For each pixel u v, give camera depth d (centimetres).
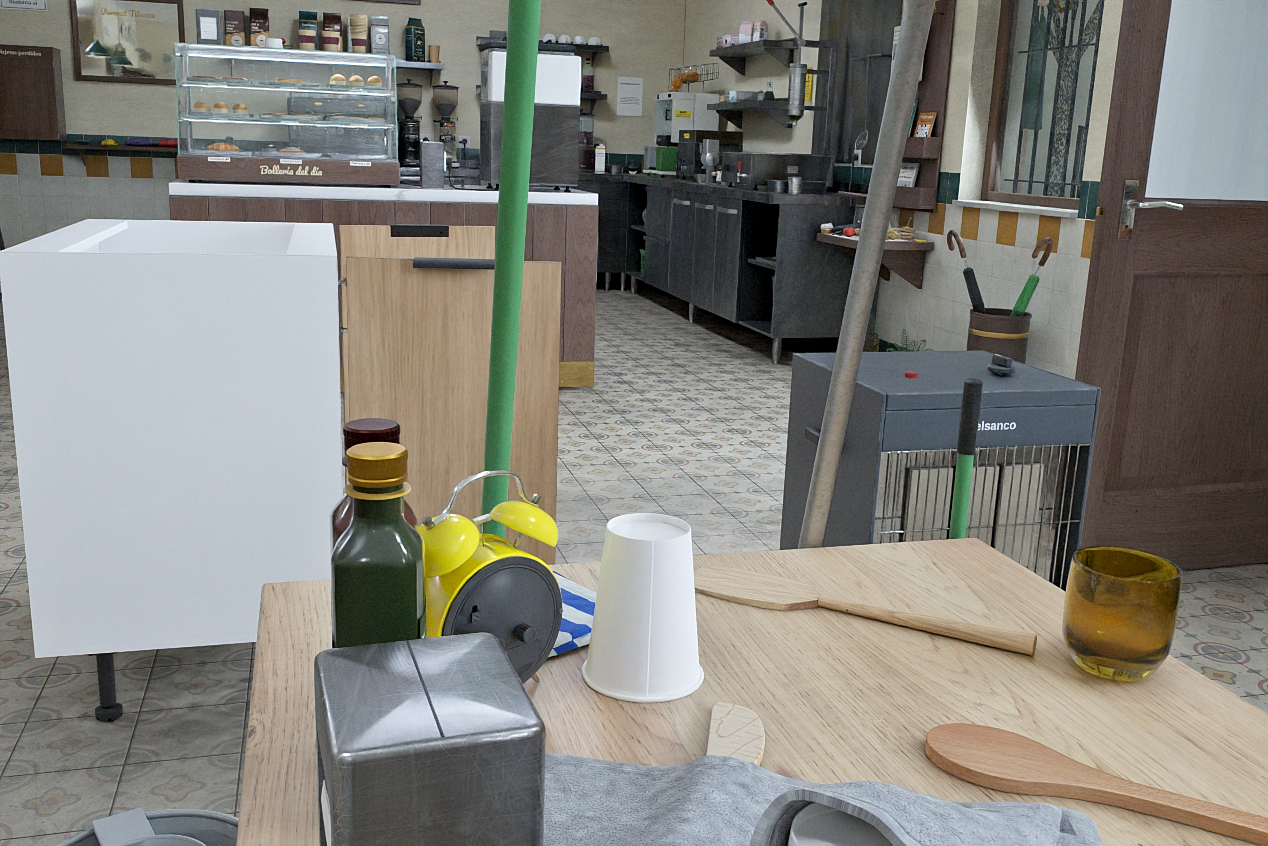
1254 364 313.6
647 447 435.5
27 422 202.2
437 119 885.4
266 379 211.2
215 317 206.3
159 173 840.9
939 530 198.0
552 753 71.9
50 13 798.6
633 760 72.2
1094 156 445.7
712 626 92.9
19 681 234.7
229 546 216.6
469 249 297.3
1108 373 298.7
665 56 921.8
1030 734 77.4
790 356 640.4
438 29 870.3
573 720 76.9
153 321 203.8
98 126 823.1
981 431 193.0
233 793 198.0
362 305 212.6
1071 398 196.4
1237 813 67.1
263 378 211.0
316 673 50.3
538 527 76.4
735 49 746.2
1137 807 68.5
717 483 392.2
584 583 101.0
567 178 512.8
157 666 243.6
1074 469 204.2
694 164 762.3
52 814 190.0
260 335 209.1
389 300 212.9
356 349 214.3
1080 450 202.4
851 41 639.1
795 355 219.6
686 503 368.9
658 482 390.7
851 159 635.8
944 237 552.3
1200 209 295.6
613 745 73.9
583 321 523.1
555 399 221.0
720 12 841.2
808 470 215.2
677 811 64.0
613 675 80.4
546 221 507.7
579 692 80.9
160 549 213.4
